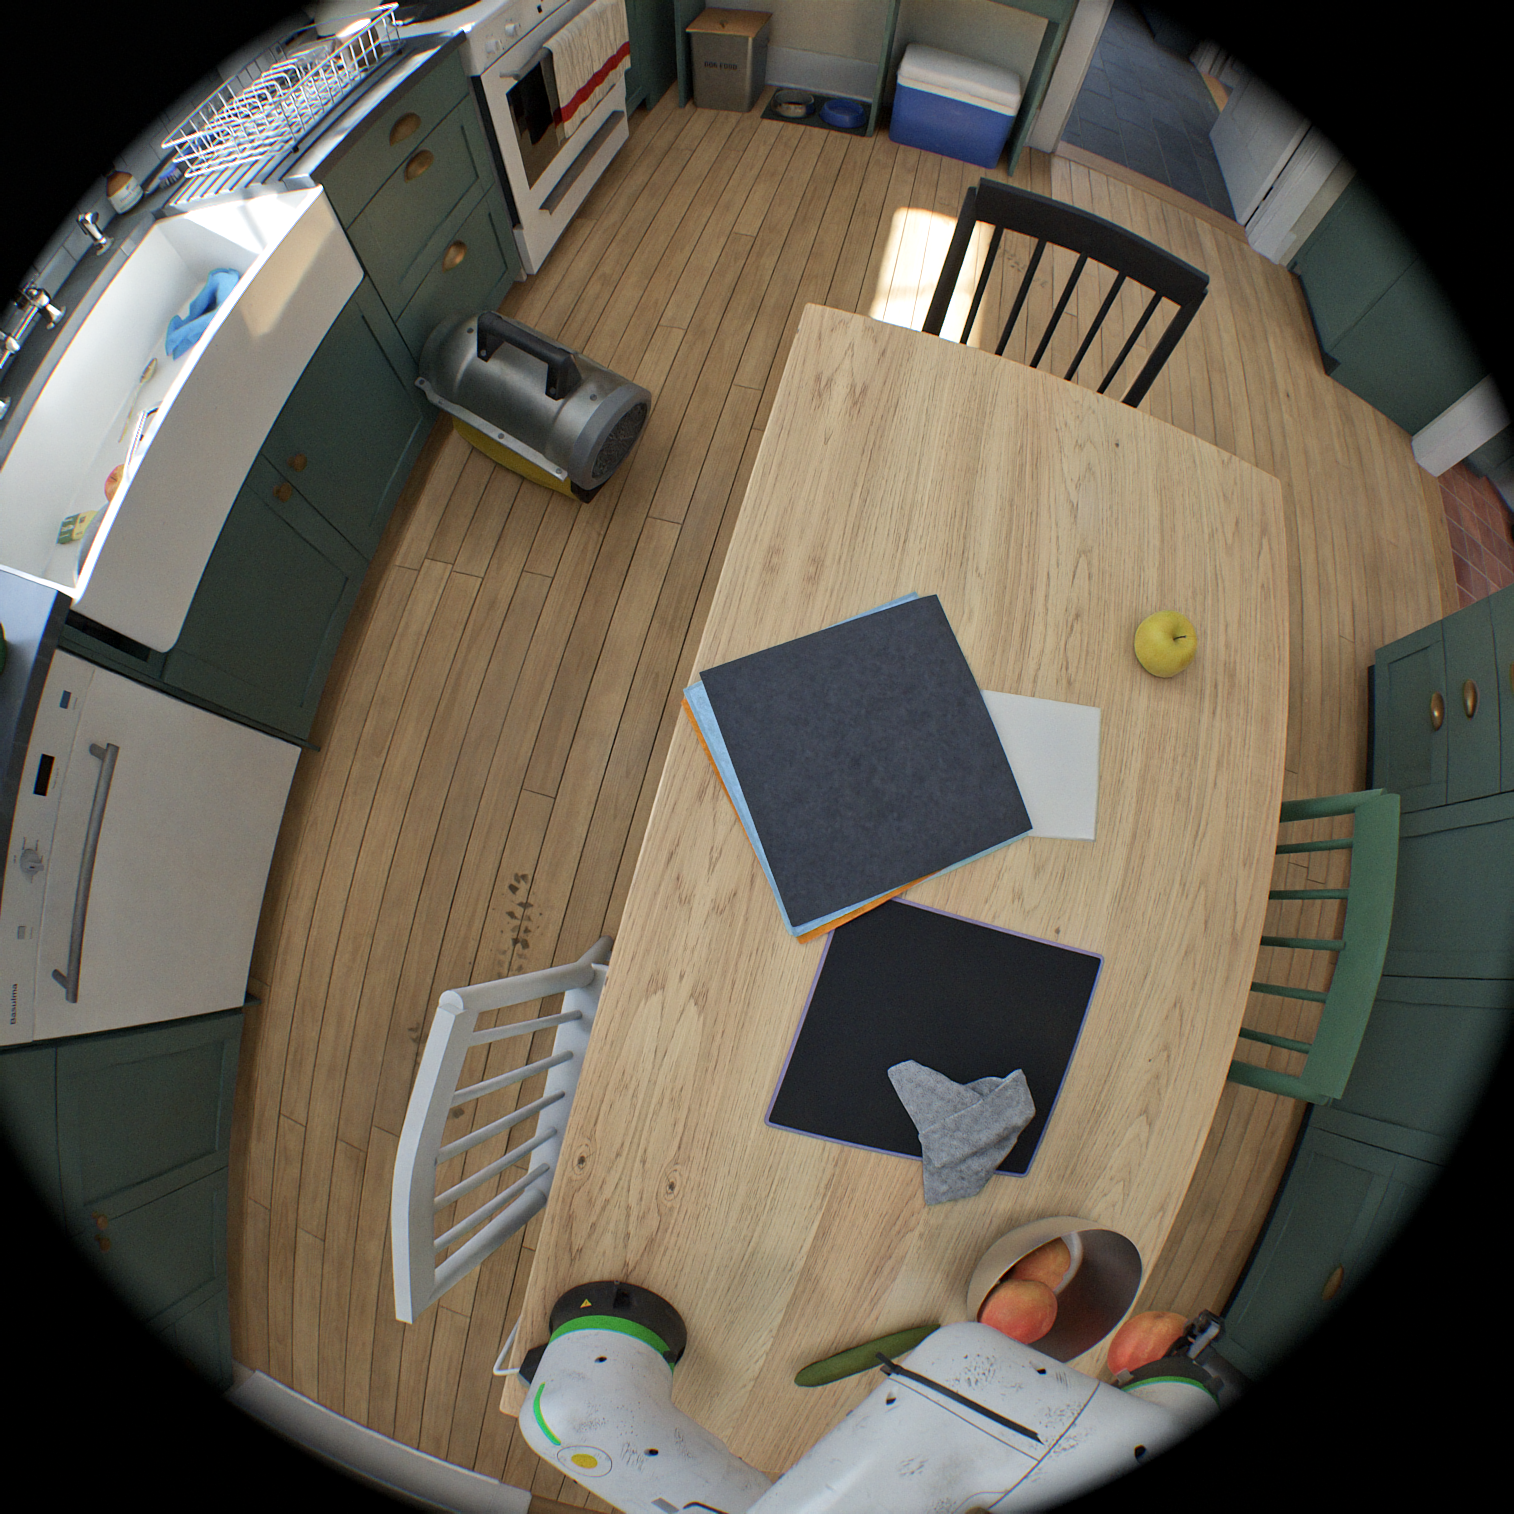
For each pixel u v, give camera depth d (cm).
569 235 182.4
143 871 94.4
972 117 172.1
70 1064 73.8
